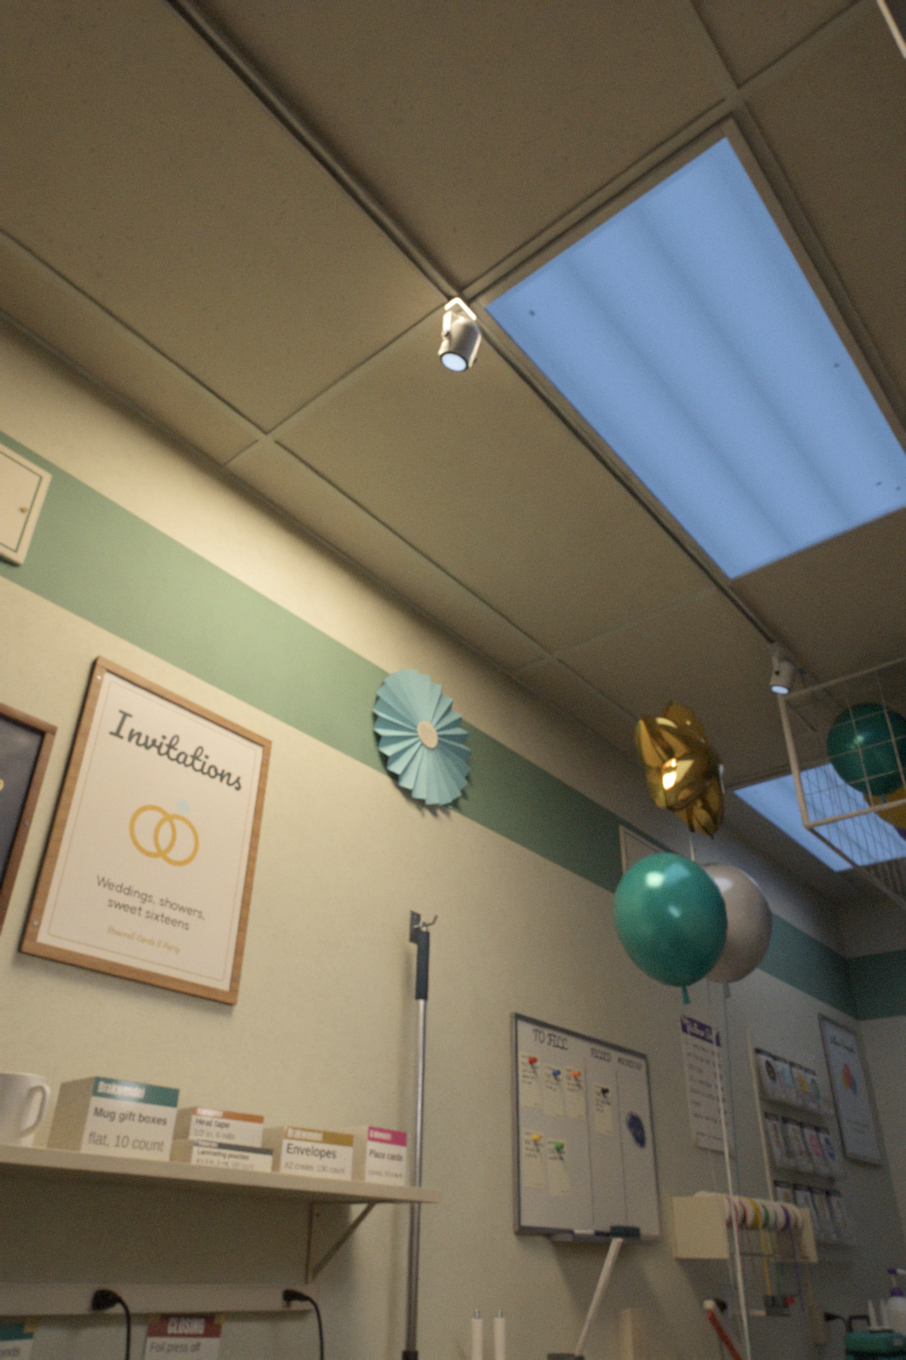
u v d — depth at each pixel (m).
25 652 1.763
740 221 1.755
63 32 1.526
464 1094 2.296
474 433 2.242
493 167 1.699
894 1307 3.469
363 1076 2.064
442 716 2.717
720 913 2.141
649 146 1.661
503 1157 2.330
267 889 2.028
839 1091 4.183
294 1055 1.937
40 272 1.891
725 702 3.276
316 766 2.274
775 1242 3.206
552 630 2.928
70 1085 1.450
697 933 2.097
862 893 4.872
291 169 1.710
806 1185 3.565
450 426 2.225
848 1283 3.622
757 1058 3.615
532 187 1.729
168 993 1.759
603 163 1.688
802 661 3.044
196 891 1.873
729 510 2.421
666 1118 2.987
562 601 2.800
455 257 1.852
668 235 1.782
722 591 2.721
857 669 3.076
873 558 2.599
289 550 2.465
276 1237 1.766
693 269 1.841
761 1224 2.967
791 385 2.076
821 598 2.758
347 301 1.942
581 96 1.593
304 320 1.983
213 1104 1.755
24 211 1.790
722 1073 3.378
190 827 1.914
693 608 2.815
